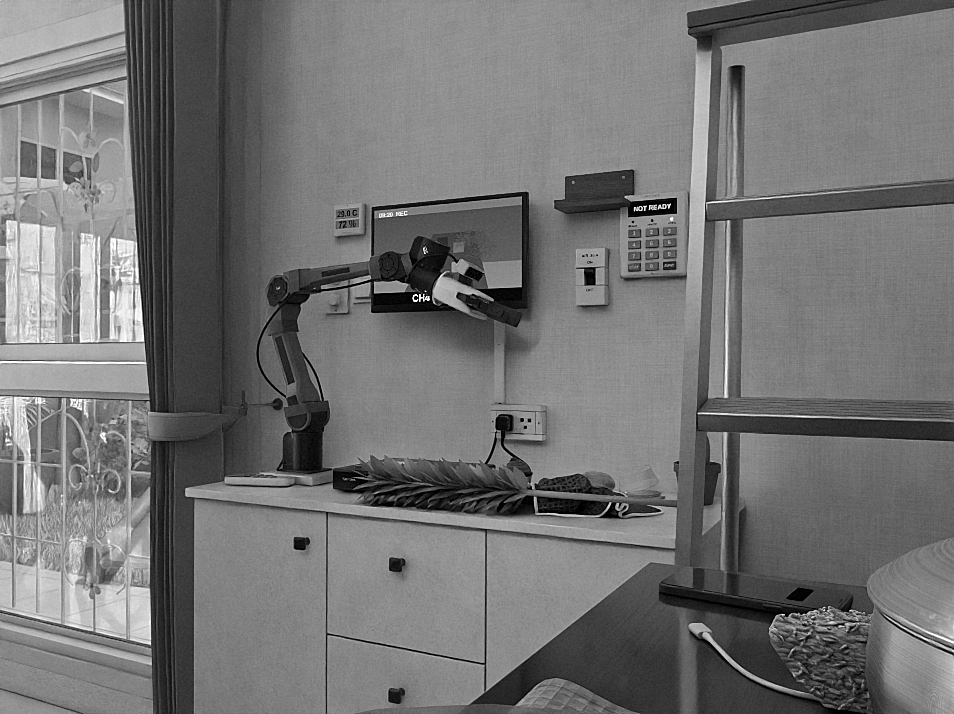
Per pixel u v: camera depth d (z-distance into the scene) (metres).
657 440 1.672
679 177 1.654
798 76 1.552
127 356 2.510
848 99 1.512
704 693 0.518
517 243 1.749
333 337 2.048
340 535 1.516
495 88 1.845
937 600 0.297
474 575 1.388
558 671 0.554
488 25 1.855
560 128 1.773
